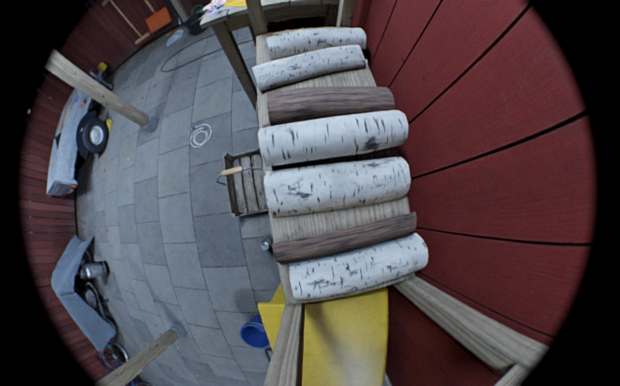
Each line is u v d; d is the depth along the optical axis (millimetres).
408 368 392
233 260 1165
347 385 480
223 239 1181
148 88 1361
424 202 409
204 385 960
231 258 1166
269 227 1191
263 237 1184
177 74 1363
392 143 366
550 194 68
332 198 373
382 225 355
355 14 469
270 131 340
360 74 452
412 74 334
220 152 1251
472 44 133
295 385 135
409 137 432
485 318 131
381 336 506
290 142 338
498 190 175
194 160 1247
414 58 301
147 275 1134
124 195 1220
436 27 187
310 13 515
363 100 388
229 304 1124
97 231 1170
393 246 374
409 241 374
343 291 348
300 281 347
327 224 407
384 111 368
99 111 1383
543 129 67
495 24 63
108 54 1023
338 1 426
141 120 1069
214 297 1129
